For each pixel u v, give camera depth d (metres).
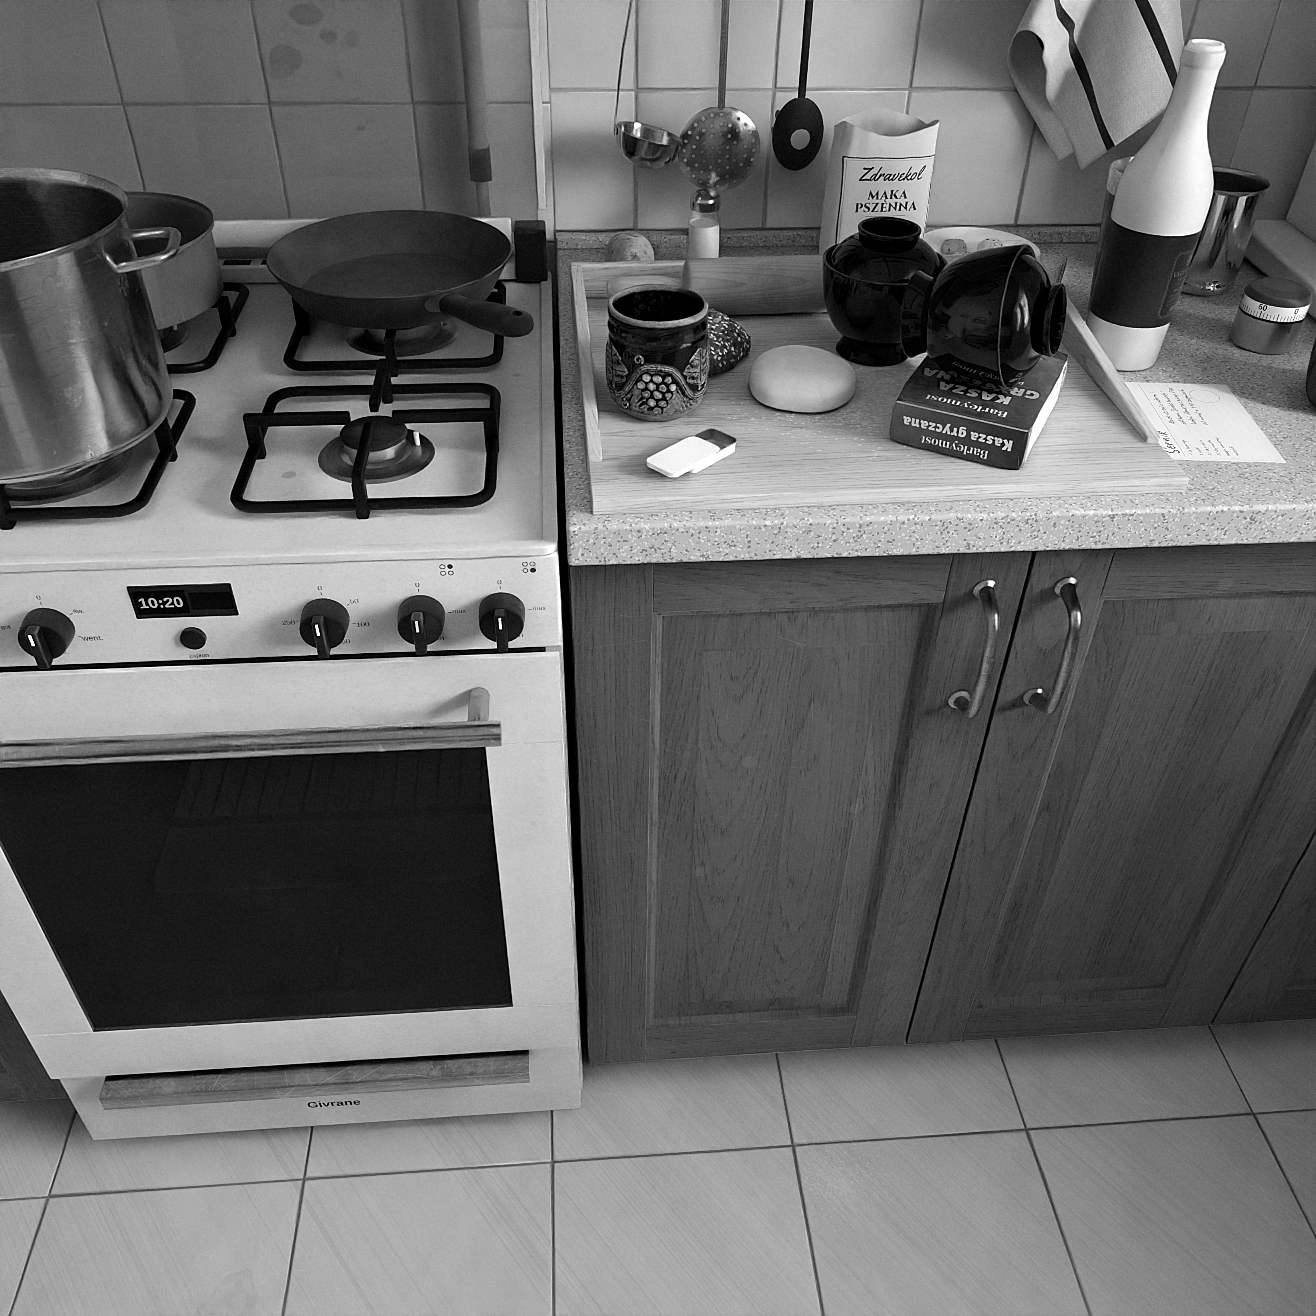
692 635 1.041
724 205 1.373
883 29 1.268
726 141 1.260
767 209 1.380
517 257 1.326
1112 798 1.218
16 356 0.854
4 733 0.994
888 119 1.264
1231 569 1.037
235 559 0.908
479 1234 1.388
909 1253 1.379
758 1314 1.325
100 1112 1.380
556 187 1.344
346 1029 1.299
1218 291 1.288
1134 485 0.959
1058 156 1.340
